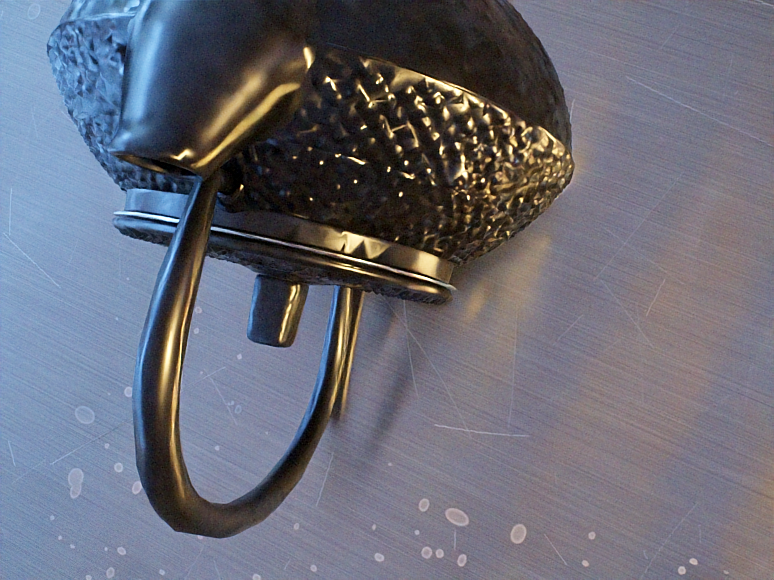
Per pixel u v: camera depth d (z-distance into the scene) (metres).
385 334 0.228
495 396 0.220
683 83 0.218
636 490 0.209
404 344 0.227
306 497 0.228
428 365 0.225
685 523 0.206
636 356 0.213
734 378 0.207
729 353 0.208
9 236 0.259
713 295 0.210
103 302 0.249
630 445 0.211
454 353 0.223
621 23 0.224
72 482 0.244
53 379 0.249
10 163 0.262
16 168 0.261
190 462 0.237
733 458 0.205
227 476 0.234
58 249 0.254
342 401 0.229
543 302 0.220
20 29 0.267
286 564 0.227
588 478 0.212
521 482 0.215
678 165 0.216
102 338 0.247
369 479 0.224
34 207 0.258
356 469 0.226
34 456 0.248
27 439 0.249
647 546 0.207
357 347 0.230
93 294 0.250
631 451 0.210
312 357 0.232
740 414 0.206
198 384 0.239
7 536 0.247
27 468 0.248
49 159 0.259
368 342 0.229
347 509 0.225
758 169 0.212
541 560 0.212
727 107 0.215
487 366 0.221
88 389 0.246
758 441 0.204
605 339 0.215
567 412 0.215
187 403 0.239
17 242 0.258
